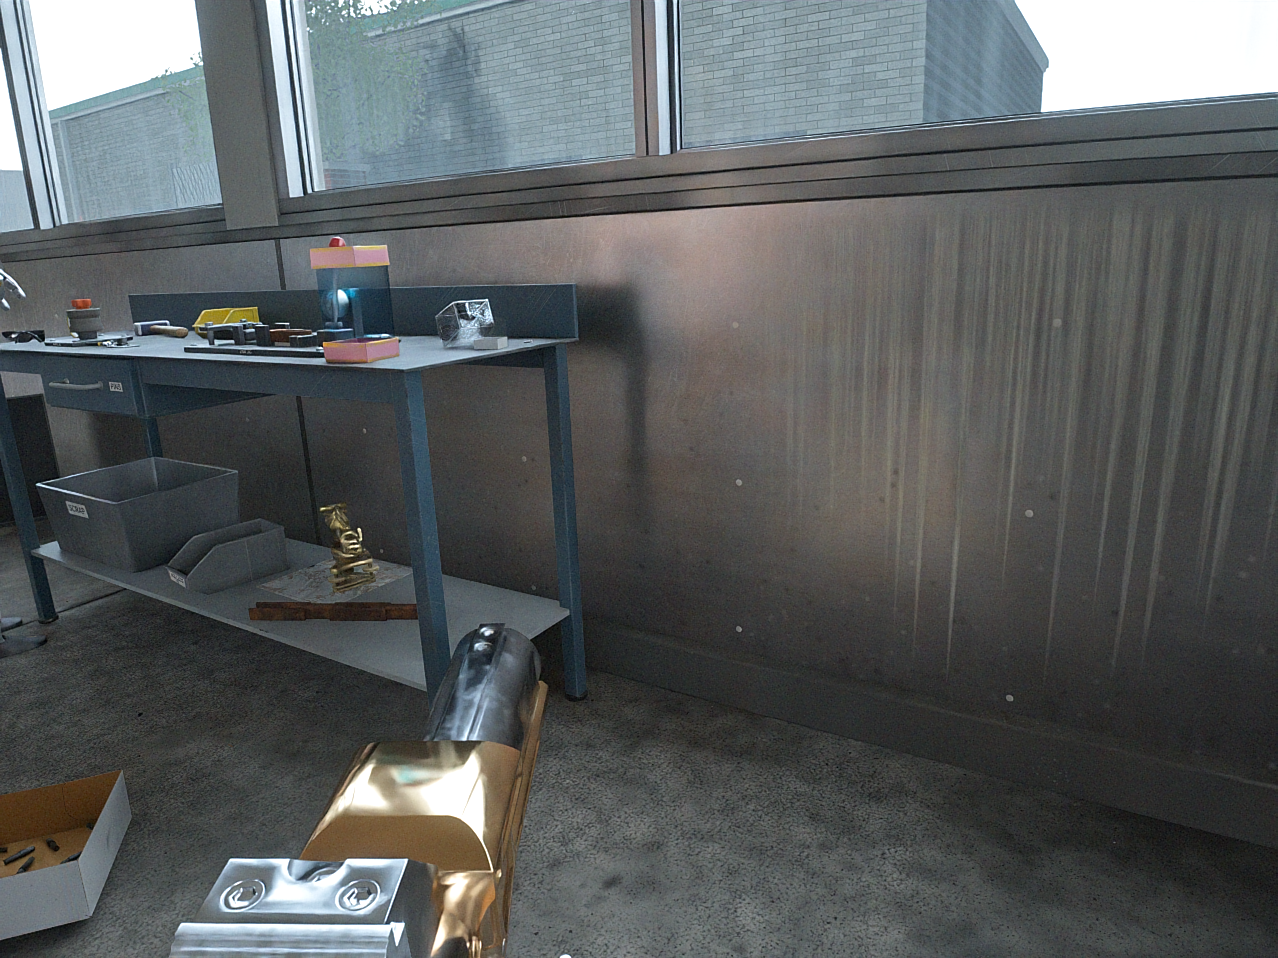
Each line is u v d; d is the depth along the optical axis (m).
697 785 1.723
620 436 2.052
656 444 2.002
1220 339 1.360
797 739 1.872
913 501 1.705
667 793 1.701
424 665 1.641
